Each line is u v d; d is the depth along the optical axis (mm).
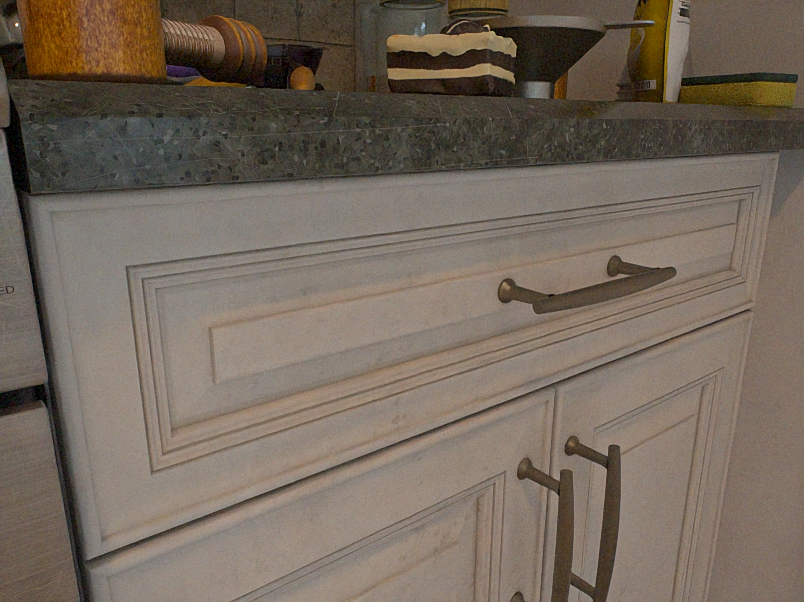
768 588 798
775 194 712
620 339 556
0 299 227
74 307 272
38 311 272
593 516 607
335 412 370
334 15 990
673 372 630
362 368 391
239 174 272
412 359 416
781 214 711
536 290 463
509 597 534
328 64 1002
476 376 444
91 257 273
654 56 569
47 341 268
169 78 680
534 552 542
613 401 569
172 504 322
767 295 738
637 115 451
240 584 356
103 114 235
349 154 304
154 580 326
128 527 309
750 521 801
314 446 371
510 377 472
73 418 277
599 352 538
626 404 582
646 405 604
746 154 616
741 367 726
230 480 340
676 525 712
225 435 332
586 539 595
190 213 295
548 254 471
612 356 544
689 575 769
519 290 429
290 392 362
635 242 538
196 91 270
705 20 738
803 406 728
